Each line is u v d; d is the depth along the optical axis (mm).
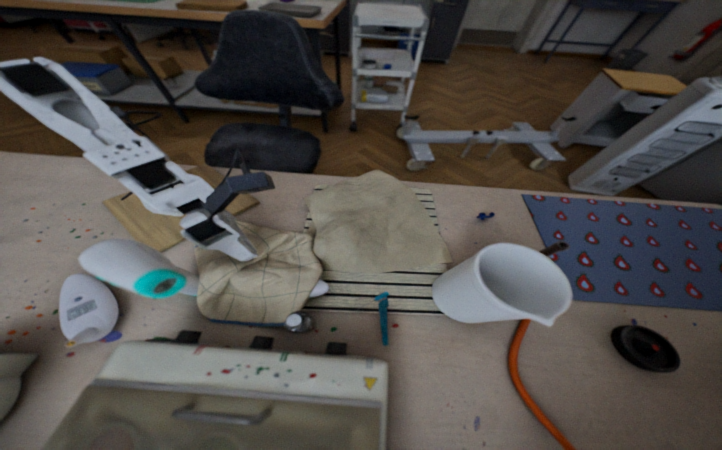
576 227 432
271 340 259
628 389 275
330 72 2897
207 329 297
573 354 297
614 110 2000
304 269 325
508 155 1902
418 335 303
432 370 279
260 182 276
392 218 412
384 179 470
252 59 839
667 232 433
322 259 344
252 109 1837
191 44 3359
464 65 3285
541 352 297
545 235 416
